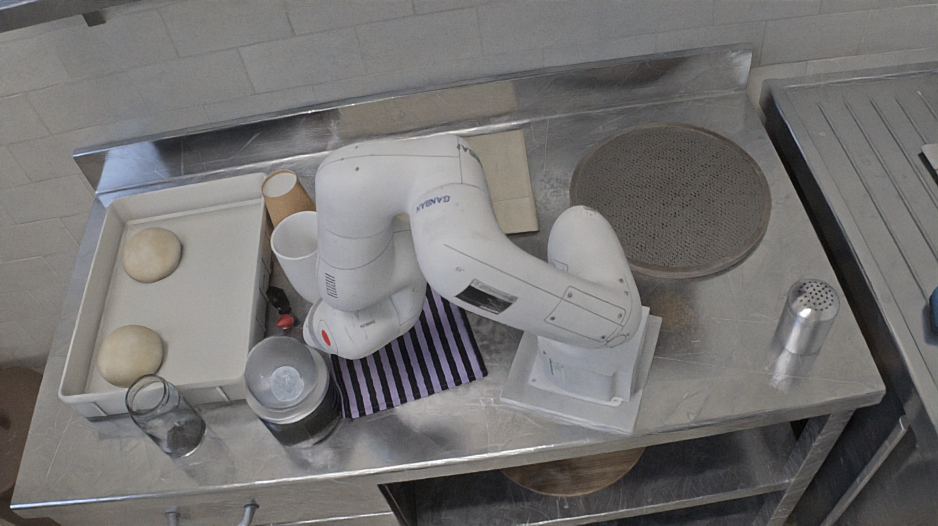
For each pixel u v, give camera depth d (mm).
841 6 1261
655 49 1307
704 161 1254
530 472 1356
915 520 1037
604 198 1233
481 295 675
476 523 1314
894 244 1120
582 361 964
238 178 1274
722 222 1174
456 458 991
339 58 1260
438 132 1382
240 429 1051
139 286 1226
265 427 1049
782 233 1159
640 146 1306
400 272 816
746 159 1246
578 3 1222
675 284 1123
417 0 1189
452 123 1369
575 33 1267
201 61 1230
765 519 1448
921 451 1003
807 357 1021
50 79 1216
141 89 1258
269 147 1367
